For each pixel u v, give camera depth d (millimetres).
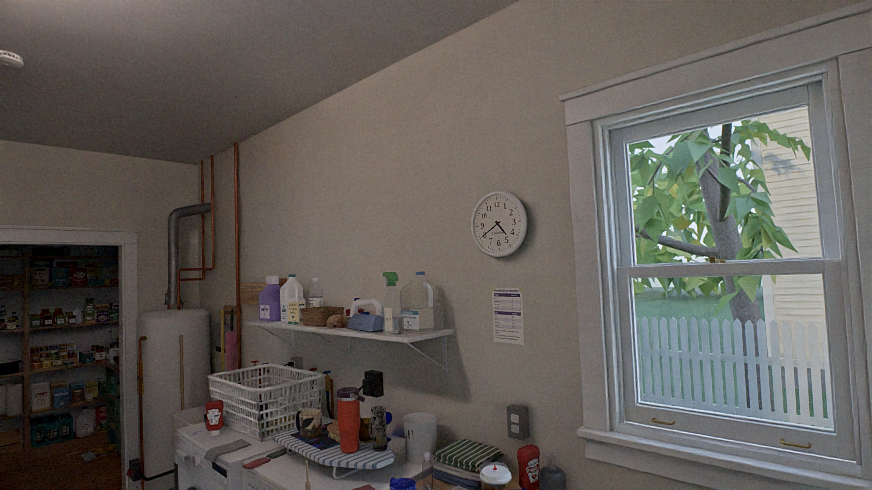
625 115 1482
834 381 1145
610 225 1540
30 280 4595
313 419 1951
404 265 2192
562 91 1637
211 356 3795
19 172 3154
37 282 4474
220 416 2285
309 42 2018
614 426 1492
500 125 1821
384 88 2313
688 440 1339
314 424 1953
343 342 2521
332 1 1719
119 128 3003
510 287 1778
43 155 3261
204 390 3490
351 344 2471
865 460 1066
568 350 1608
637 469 1422
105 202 3530
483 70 1883
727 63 1264
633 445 1404
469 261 1920
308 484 1649
